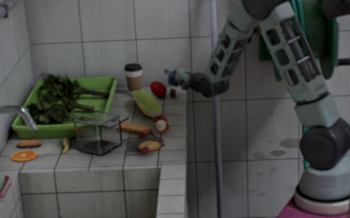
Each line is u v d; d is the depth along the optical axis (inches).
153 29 111.52
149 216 89.73
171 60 113.10
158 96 109.33
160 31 111.60
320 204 90.54
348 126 91.41
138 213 89.63
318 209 90.84
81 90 109.24
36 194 89.08
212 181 119.81
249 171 119.07
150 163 88.64
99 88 113.28
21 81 106.10
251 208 121.30
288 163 118.44
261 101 115.00
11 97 100.24
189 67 113.41
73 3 110.45
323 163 89.83
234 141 117.37
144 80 114.28
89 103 108.33
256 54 112.47
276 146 117.49
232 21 93.00
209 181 119.83
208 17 110.71
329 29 98.26
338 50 103.37
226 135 117.05
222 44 96.29
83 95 111.65
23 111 73.45
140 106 103.26
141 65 113.48
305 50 90.57
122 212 89.63
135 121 101.27
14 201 86.00
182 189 82.02
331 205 90.33
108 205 89.36
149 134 96.84
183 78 105.25
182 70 106.19
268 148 117.64
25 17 109.98
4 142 95.87
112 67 113.69
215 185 120.04
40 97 111.63
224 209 121.48
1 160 91.57
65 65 113.75
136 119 101.93
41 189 88.84
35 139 97.19
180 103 106.81
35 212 89.91
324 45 100.14
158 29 111.50
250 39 103.37
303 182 92.09
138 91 104.84
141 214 89.67
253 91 114.48
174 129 97.98
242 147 117.68
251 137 117.07
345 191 90.96
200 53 112.62
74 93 108.77
